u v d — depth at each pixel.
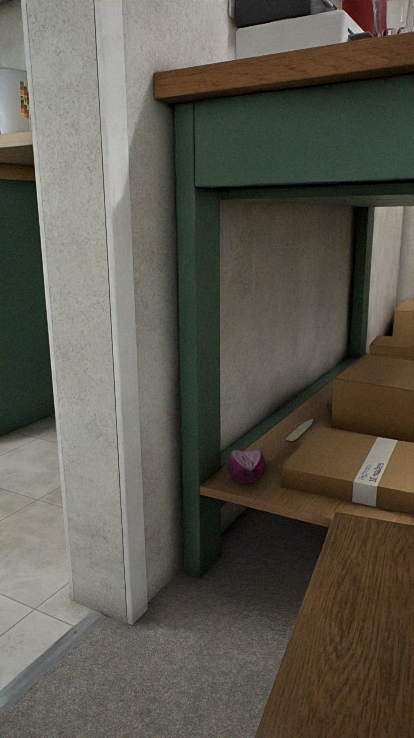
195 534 1.089
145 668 0.890
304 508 0.972
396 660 0.316
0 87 1.354
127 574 0.961
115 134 0.795
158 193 0.922
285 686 0.299
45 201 0.863
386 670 0.309
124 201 0.830
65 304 0.890
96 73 0.767
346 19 0.791
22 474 1.575
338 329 1.914
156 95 0.874
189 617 1.003
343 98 0.780
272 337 1.415
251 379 1.333
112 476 0.925
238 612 1.015
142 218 0.892
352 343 2.009
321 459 1.075
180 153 0.921
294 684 0.300
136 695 0.840
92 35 0.757
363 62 0.721
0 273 1.776
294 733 0.272
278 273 1.401
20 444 1.786
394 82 0.744
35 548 1.219
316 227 1.603
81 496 0.973
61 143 0.823
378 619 0.348
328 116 0.795
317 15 0.799
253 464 1.042
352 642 0.330
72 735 0.776
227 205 1.131
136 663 0.901
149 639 0.952
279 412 1.453
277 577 1.112
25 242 1.849
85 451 0.943
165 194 0.939
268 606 1.030
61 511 1.373
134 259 0.887
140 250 0.898
